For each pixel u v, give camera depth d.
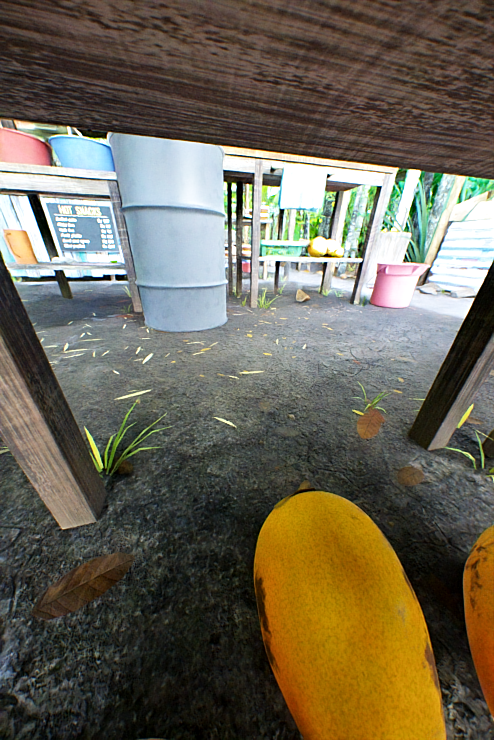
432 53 0.109
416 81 0.127
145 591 0.265
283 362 0.829
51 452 0.259
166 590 0.266
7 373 0.209
